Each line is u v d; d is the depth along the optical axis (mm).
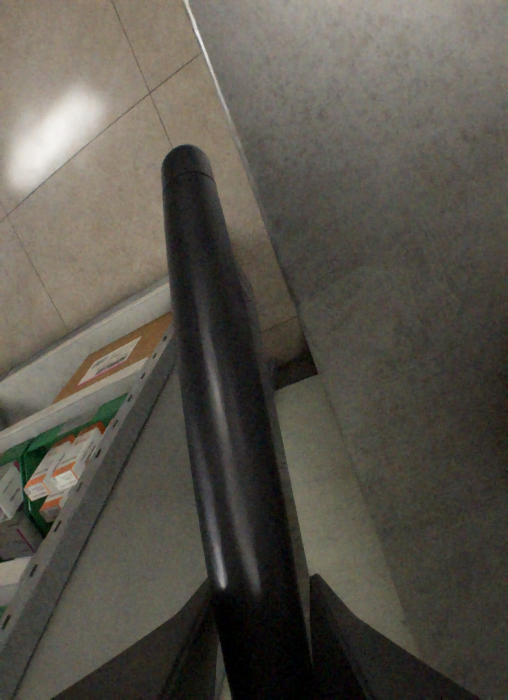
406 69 152
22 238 1241
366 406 216
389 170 168
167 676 67
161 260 1188
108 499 525
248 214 1088
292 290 197
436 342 195
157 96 1006
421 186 168
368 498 242
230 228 1112
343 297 194
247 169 179
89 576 466
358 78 156
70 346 1196
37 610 382
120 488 549
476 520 235
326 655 91
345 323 199
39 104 1061
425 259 180
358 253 184
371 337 200
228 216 1100
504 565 246
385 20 146
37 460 790
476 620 271
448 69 149
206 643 94
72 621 428
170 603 581
